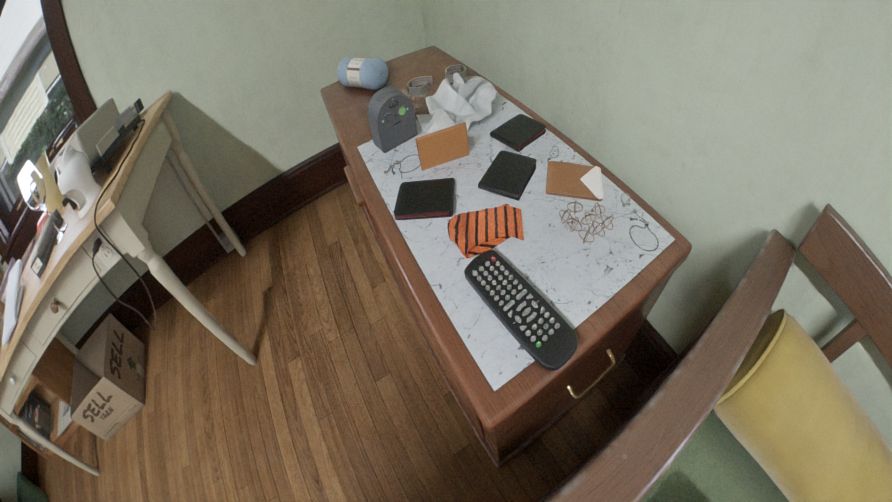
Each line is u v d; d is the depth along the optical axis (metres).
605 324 0.446
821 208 0.337
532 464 0.792
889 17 0.135
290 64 0.975
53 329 0.237
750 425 0.323
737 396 0.337
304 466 0.744
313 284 1.111
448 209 0.549
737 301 0.329
